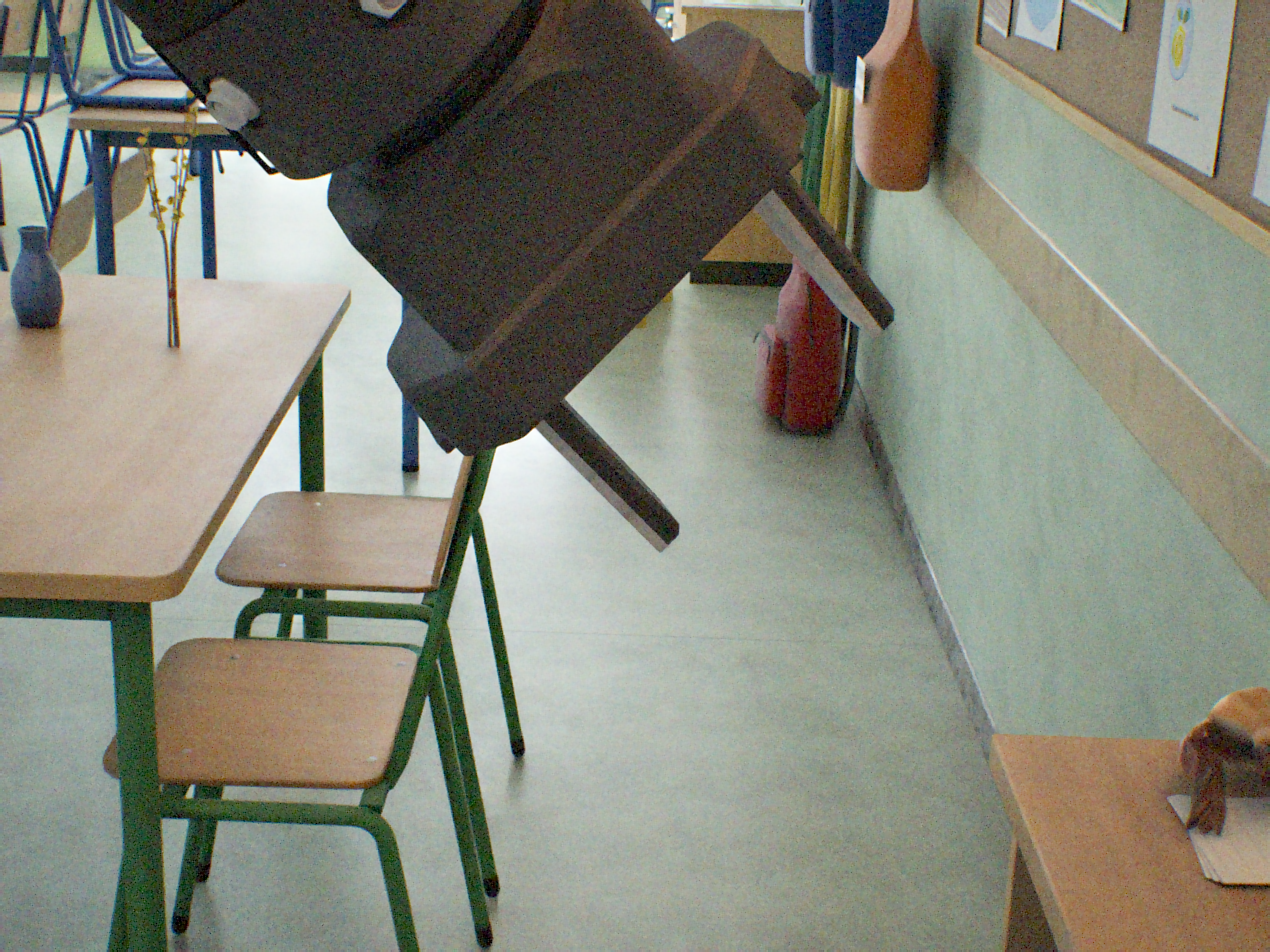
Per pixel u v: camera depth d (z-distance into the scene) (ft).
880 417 14.666
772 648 11.363
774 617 11.810
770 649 11.348
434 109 1.366
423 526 9.009
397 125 1.315
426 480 14.014
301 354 8.296
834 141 16.140
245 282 9.521
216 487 6.634
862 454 14.964
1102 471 7.966
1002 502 9.984
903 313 13.658
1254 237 5.978
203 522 6.305
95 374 7.894
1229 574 6.292
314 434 9.546
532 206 1.425
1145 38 7.404
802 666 11.133
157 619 11.448
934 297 12.342
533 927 8.410
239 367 8.069
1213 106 6.503
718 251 20.154
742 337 18.265
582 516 13.405
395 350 1.556
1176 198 7.031
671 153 1.443
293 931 8.313
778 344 15.234
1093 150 8.295
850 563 12.727
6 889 8.552
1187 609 6.736
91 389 7.690
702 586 12.250
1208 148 6.536
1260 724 4.008
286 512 9.123
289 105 1.316
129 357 8.155
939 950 8.351
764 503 13.797
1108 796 4.081
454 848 9.030
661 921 8.493
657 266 1.468
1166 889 3.727
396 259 1.408
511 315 1.452
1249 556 6.038
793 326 15.173
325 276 20.053
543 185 1.422
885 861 9.057
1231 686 6.235
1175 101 6.953
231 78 1.315
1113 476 7.789
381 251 1.404
